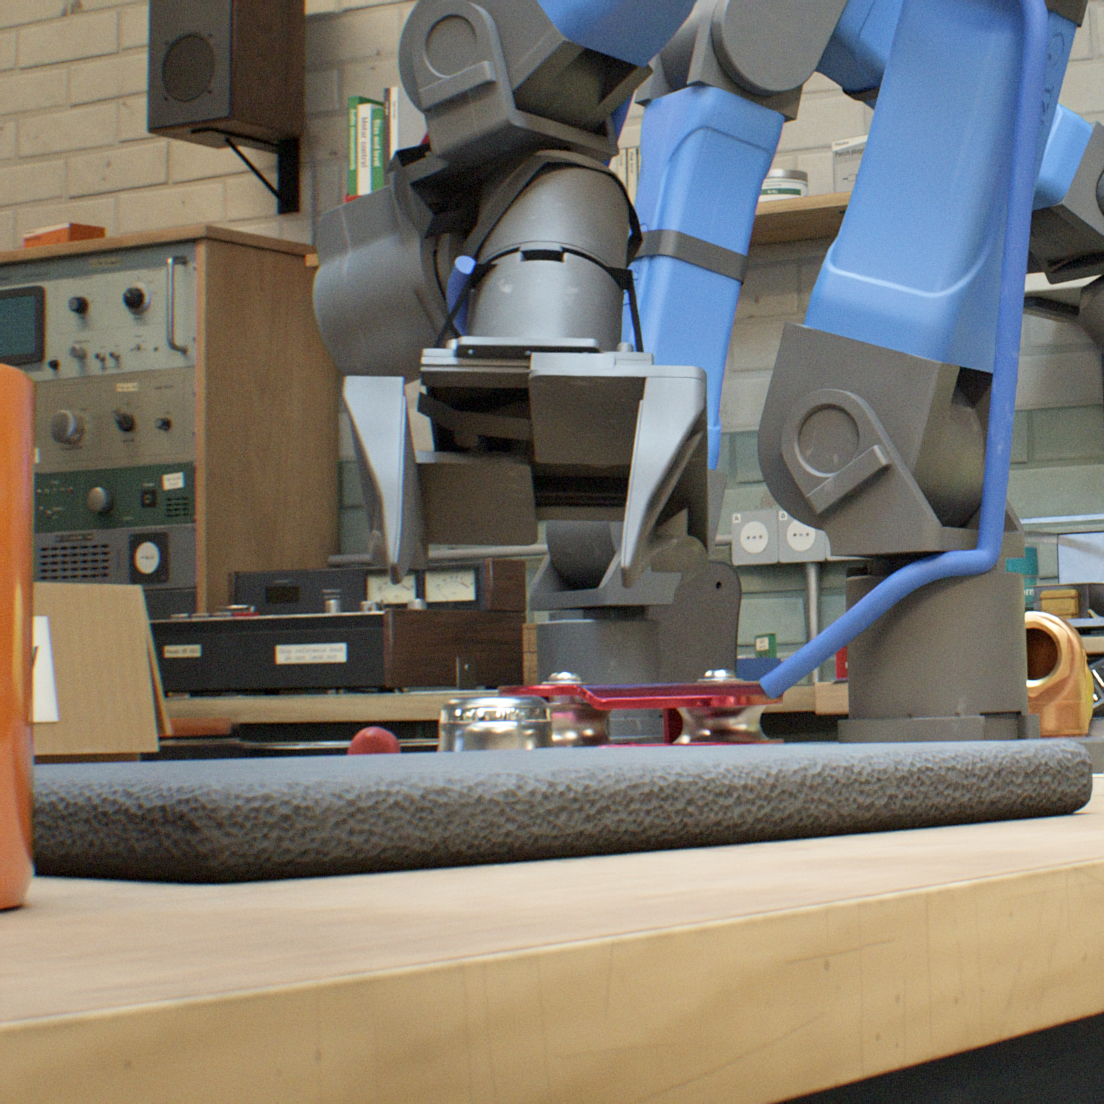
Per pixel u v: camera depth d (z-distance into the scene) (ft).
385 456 3.187
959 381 3.454
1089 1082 2.278
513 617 12.371
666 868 1.908
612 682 4.724
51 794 1.894
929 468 3.305
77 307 13.608
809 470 3.294
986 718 3.271
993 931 1.735
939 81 3.340
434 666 11.830
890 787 2.338
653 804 2.115
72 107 15.148
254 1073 1.123
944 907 1.679
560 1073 1.315
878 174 3.358
